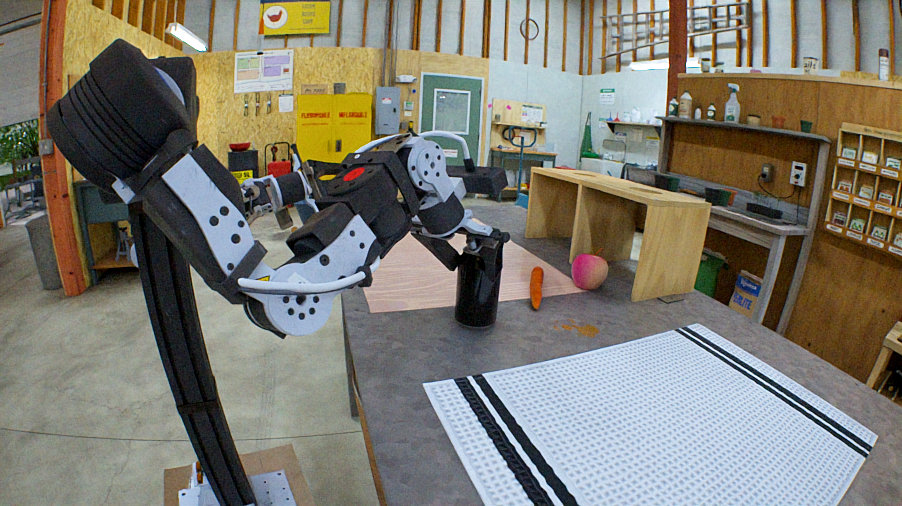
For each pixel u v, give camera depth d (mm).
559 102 6698
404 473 323
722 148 2264
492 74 6180
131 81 199
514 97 6426
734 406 388
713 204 1930
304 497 662
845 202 1415
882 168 1132
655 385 447
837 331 1489
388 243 400
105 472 990
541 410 411
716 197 1909
